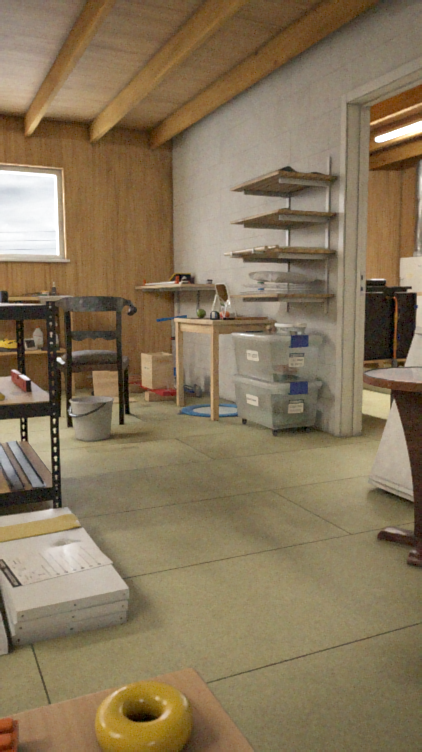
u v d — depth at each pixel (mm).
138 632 1642
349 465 3278
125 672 1466
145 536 2308
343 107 3723
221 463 3330
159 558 2111
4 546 1990
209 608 1768
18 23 3745
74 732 536
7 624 1685
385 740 1236
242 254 4132
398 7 3280
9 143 5642
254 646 1573
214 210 5456
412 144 6509
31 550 1957
